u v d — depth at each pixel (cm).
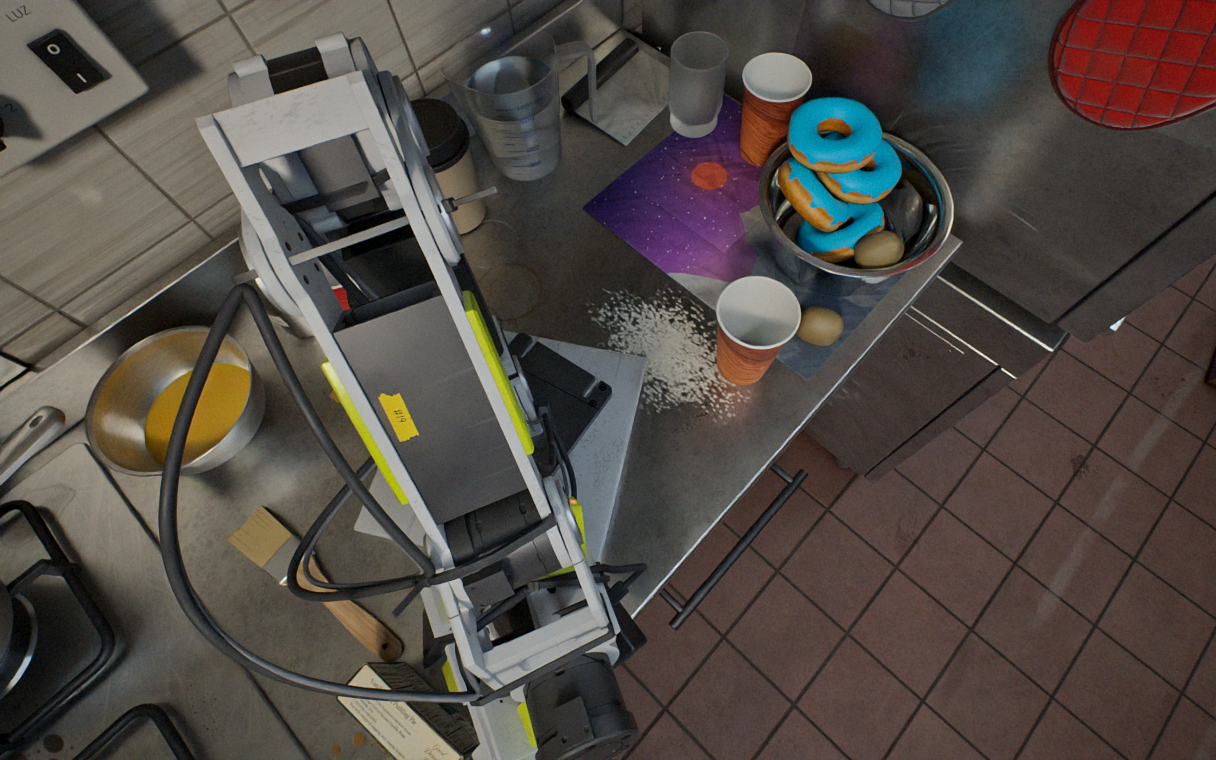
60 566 57.6
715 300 71.6
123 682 55.7
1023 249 71.9
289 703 55.2
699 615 141.5
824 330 65.0
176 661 56.3
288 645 57.2
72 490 63.2
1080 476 152.8
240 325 71.6
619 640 47.8
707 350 69.0
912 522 149.1
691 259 74.0
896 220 73.8
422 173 25.9
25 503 61.1
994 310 81.8
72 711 54.8
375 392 28.4
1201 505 149.3
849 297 71.3
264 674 27.2
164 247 63.9
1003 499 150.9
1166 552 145.0
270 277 24.8
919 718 132.0
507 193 79.0
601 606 33.0
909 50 65.2
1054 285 72.3
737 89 86.4
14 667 56.1
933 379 99.9
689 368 68.1
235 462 64.7
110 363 65.2
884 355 104.8
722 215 76.6
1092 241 65.4
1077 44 51.2
